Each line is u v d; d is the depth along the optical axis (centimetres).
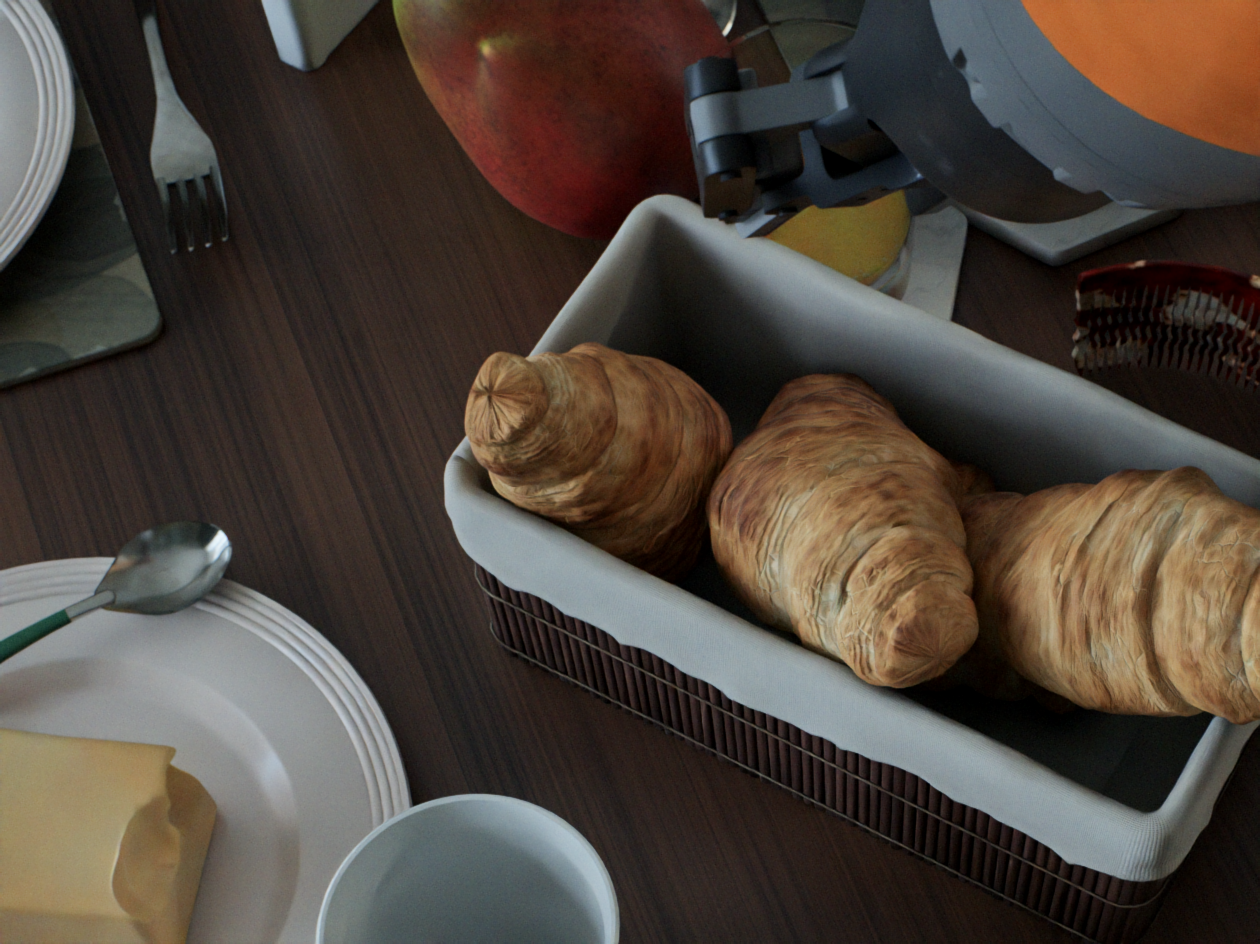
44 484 81.2
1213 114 35.6
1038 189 47.0
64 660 76.7
